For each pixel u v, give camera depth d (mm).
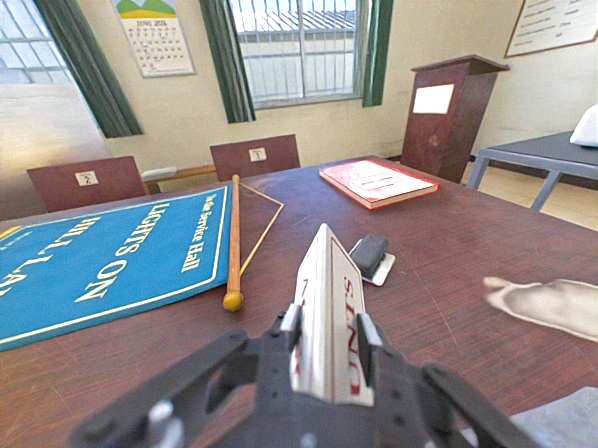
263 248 333
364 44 2233
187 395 65
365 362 101
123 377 185
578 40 1690
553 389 150
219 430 148
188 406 65
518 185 2005
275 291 254
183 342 208
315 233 356
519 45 2033
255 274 283
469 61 1476
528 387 152
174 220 450
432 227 339
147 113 1937
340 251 147
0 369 202
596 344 172
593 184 1780
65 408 169
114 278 302
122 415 53
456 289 231
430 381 78
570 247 271
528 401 146
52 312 257
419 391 78
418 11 2196
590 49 1649
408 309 216
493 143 2436
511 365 165
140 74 1794
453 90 1582
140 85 1828
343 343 105
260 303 240
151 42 1714
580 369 159
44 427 159
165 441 54
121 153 2027
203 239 365
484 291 226
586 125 438
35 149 934
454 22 2359
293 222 396
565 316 194
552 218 329
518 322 194
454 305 215
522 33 1994
